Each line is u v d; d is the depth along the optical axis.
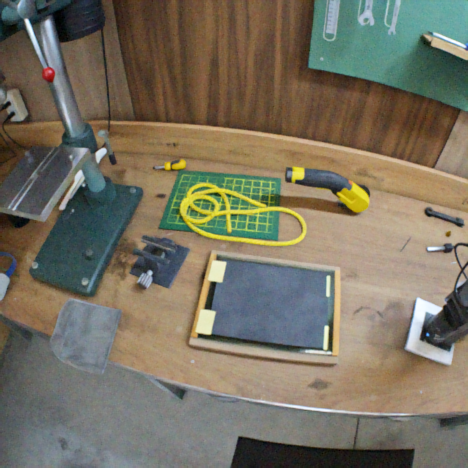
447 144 0.695
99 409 1.266
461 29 0.429
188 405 1.304
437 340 0.564
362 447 1.136
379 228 0.792
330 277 0.687
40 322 0.637
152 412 1.277
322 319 0.617
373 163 0.806
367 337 0.616
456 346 0.579
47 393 1.286
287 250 0.756
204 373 0.584
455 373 0.539
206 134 0.871
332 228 0.794
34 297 0.676
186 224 0.802
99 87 0.817
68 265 0.693
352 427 1.204
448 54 0.493
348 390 0.550
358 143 0.793
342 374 0.572
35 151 0.595
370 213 0.824
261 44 0.638
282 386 0.565
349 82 0.659
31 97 0.875
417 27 0.475
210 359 0.601
